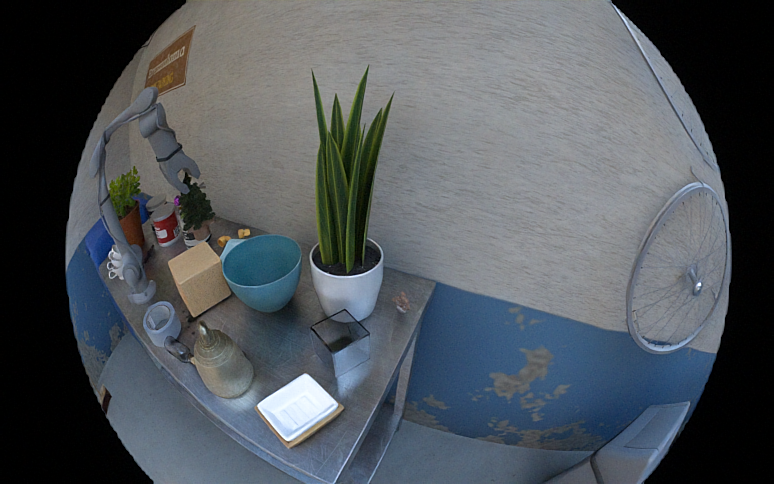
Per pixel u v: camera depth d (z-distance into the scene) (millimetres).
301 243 878
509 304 755
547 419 971
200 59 645
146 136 432
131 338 1328
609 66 358
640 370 691
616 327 661
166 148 498
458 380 993
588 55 369
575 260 624
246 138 765
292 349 580
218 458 937
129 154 1120
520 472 1031
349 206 503
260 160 790
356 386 528
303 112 666
